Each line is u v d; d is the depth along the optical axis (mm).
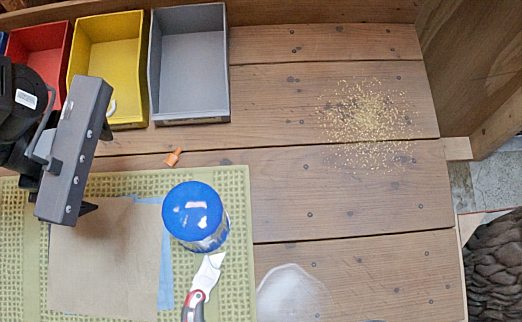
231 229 619
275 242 622
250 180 644
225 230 582
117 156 665
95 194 636
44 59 709
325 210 629
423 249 609
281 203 633
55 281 580
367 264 605
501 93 1227
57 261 585
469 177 1570
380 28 722
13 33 651
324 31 720
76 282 584
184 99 679
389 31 719
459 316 577
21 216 625
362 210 628
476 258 683
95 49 711
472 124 1465
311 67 698
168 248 610
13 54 656
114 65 700
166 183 639
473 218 671
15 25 652
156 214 619
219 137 664
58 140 345
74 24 677
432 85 1177
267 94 684
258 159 653
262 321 583
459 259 603
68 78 614
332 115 673
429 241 612
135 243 604
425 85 688
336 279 599
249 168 649
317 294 593
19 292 590
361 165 649
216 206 529
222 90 683
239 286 595
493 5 817
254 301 588
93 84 351
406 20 722
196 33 716
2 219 624
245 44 713
